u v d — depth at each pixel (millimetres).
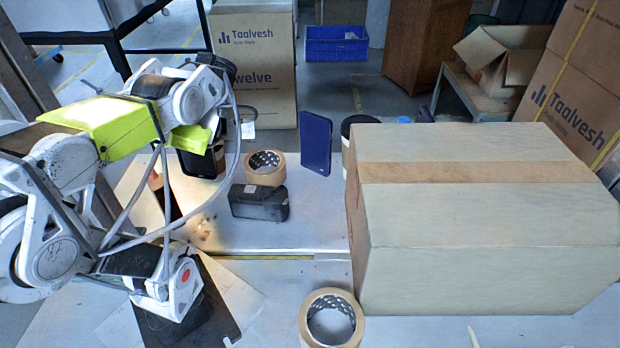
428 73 2447
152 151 2074
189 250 444
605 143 776
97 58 3245
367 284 452
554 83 941
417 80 2437
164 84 348
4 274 222
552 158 507
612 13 749
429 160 509
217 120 423
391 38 2543
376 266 420
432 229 408
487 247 388
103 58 3241
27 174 213
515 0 3117
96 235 291
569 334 492
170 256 391
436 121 2268
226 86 397
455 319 514
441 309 503
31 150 226
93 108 296
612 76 753
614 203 434
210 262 586
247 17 1736
